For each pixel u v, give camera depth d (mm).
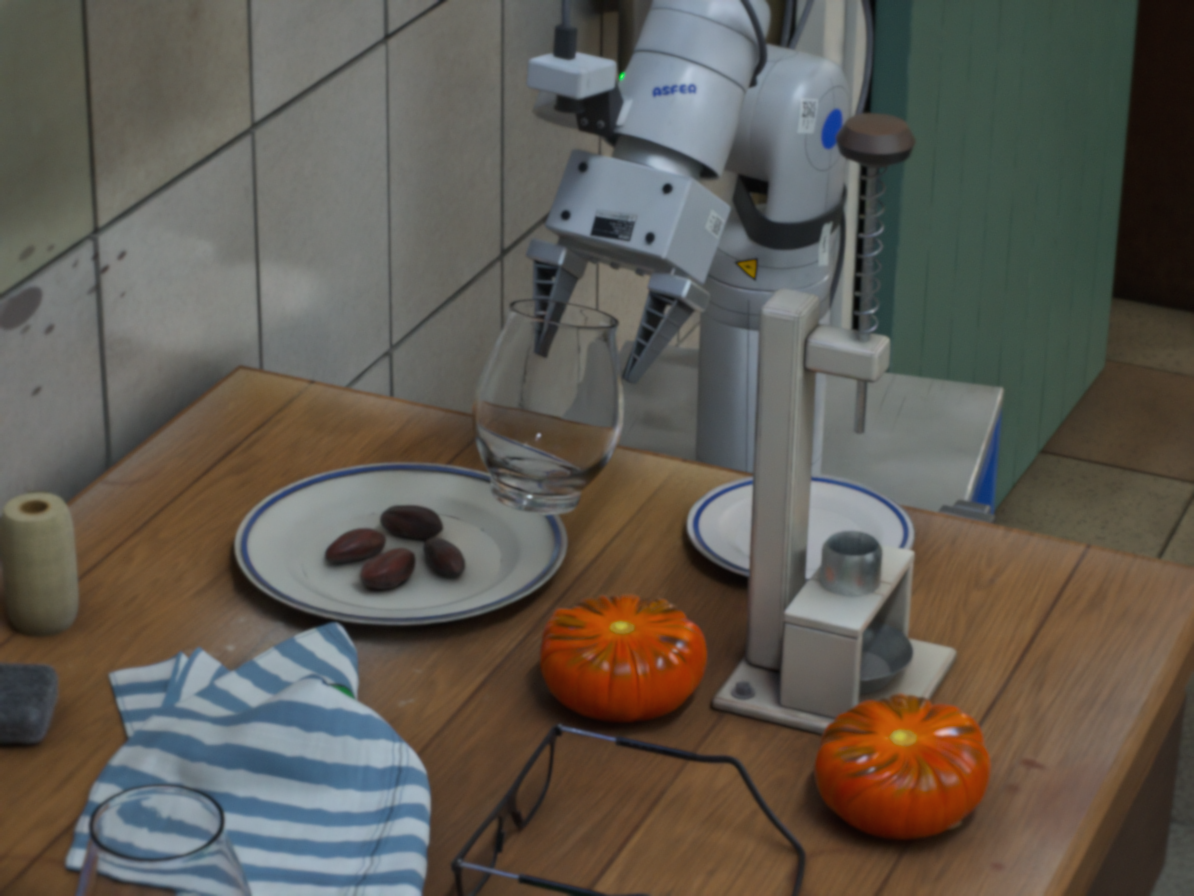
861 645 1668
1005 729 1696
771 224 2097
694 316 2989
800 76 2070
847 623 1663
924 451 2295
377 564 1808
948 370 3408
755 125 2075
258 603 1806
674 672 1672
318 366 2241
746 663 1740
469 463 1970
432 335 2420
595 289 2728
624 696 1665
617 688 1664
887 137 1569
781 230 2099
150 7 1918
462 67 2375
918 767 1577
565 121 1794
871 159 1571
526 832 1599
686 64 1755
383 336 2336
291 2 2093
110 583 1823
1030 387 3747
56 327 1889
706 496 1910
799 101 2065
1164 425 3949
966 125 3279
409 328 2378
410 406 2042
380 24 2227
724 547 1854
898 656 1728
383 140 2269
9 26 1772
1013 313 3606
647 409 2350
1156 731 1733
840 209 2138
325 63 2158
